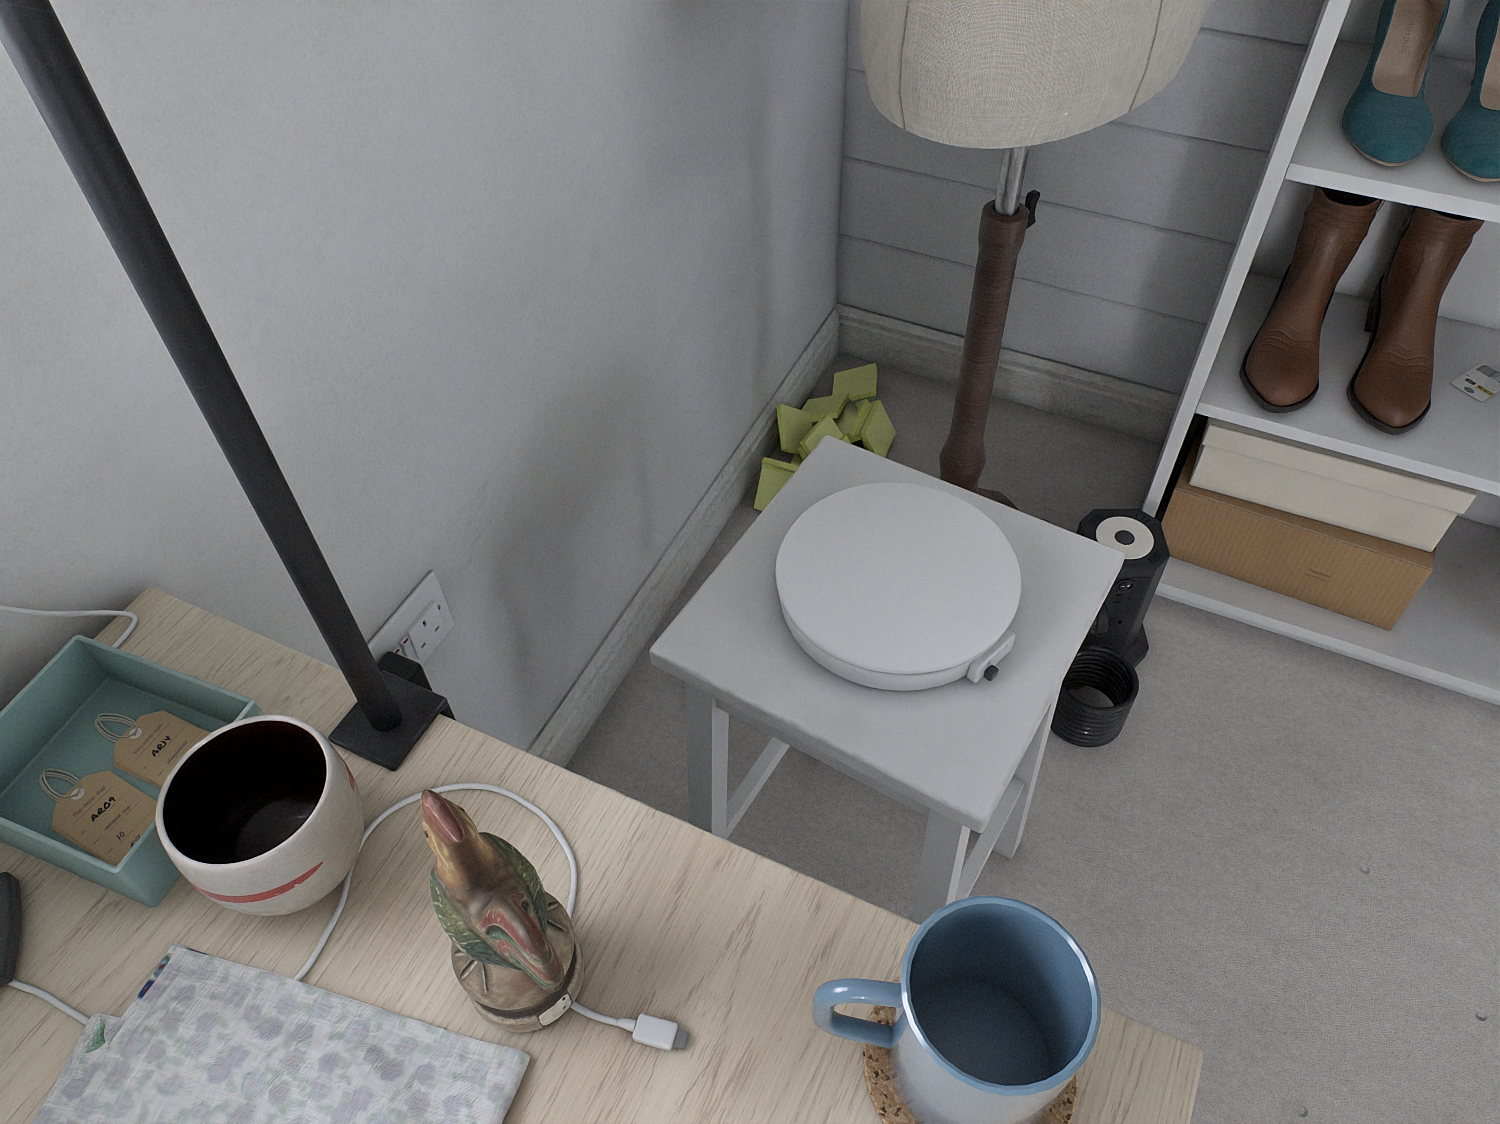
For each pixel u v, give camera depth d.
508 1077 0.517
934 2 0.858
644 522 1.489
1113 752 1.466
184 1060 0.527
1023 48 0.865
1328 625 1.529
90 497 0.687
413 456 0.974
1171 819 1.402
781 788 1.444
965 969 0.527
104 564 0.712
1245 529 1.516
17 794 0.625
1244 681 1.533
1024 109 0.905
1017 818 1.289
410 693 0.660
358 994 0.552
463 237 0.939
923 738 0.843
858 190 1.769
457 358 0.987
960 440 1.369
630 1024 0.533
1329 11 0.995
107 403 0.676
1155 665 1.553
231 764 0.580
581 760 1.479
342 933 0.572
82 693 0.660
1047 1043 0.514
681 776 1.459
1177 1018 1.245
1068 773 1.448
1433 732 1.473
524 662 1.299
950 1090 0.439
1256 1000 1.256
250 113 0.703
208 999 0.547
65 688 0.647
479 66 0.887
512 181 0.976
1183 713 1.502
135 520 0.723
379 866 0.596
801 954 0.559
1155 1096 0.512
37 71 0.344
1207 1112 1.182
